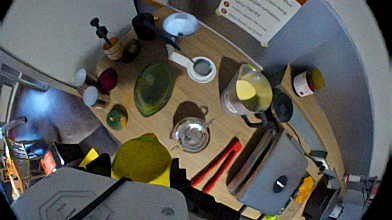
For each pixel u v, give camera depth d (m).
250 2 0.273
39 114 1.115
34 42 0.182
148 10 0.624
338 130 0.310
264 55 0.420
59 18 0.237
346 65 0.155
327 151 0.333
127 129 0.408
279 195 0.295
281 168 0.310
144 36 0.435
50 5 0.149
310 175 0.409
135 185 0.059
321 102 0.336
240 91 0.383
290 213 0.396
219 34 0.486
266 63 0.445
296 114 0.390
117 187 0.052
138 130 0.411
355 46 0.089
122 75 0.434
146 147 0.123
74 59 0.466
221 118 0.441
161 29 0.477
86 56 0.533
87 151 1.166
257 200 0.289
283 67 0.396
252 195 0.291
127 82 0.432
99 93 0.340
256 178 0.303
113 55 0.384
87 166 0.087
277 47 0.346
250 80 0.372
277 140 0.331
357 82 0.136
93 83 0.386
